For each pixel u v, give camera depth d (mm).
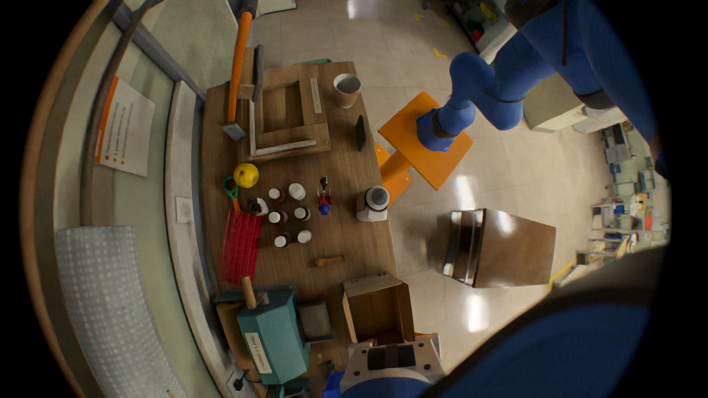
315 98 634
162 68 386
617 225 2213
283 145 596
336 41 1638
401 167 1015
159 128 435
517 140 1780
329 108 688
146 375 125
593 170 2067
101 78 179
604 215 1683
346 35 1655
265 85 621
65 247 85
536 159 1804
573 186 1901
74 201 157
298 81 643
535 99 1578
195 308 457
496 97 326
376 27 1701
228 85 535
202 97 624
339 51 1631
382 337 610
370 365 136
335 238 661
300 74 636
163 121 451
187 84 514
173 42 415
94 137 138
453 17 1871
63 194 131
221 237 623
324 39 1628
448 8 1871
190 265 493
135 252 193
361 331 642
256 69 394
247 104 611
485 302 1607
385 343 570
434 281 1566
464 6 1691
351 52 1641
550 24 83
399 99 1645
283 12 1618
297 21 1622
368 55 1656
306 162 668
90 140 132
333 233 661
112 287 131
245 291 417
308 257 648
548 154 1850
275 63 1563
